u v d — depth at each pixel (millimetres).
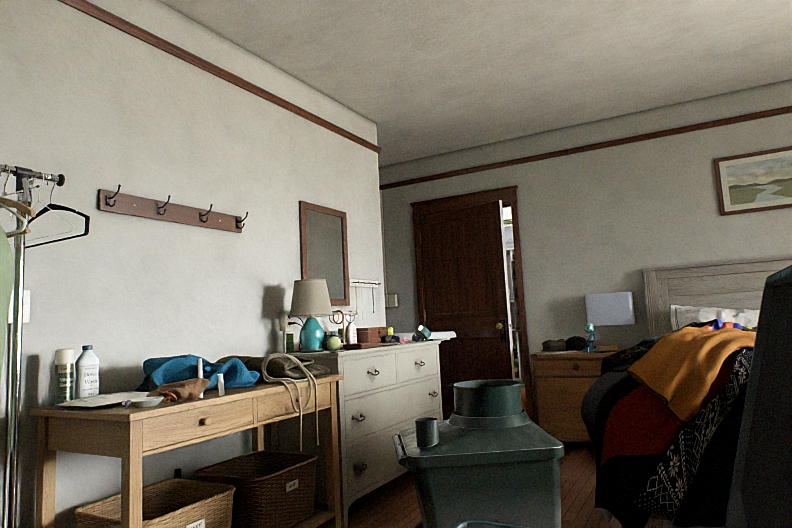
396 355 3322
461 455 1819
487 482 1832
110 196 2298
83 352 2039
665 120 4347
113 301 2284
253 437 2815
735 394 1927
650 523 2566
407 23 2958
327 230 3651
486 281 4792
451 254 5075
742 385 1932
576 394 4072
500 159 4993
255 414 2167
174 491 2267
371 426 3001
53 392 2039
